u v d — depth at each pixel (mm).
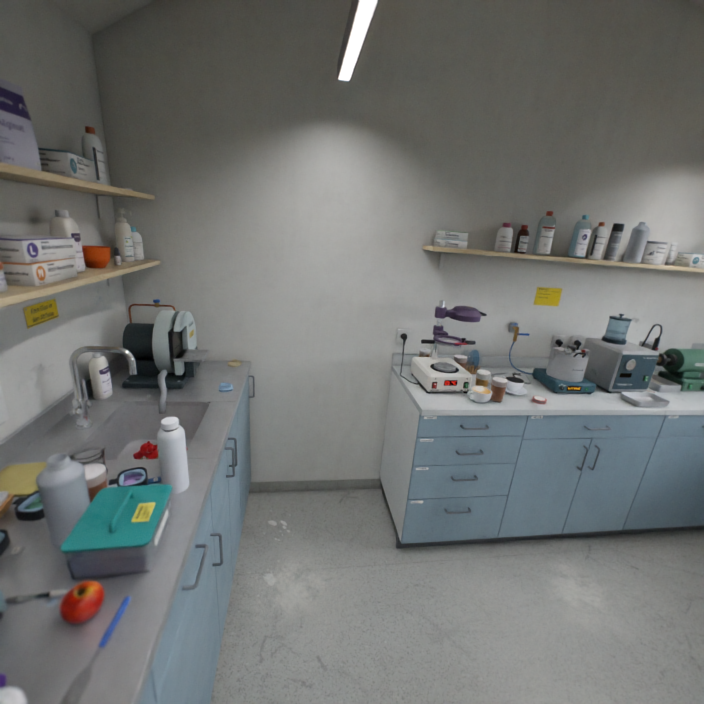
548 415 1845
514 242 2131
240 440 1871
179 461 1047
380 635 1624
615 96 1947
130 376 1744
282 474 2420
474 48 1782
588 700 1451
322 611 1707
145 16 1570
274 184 1855
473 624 1701
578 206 2115
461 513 1930
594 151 2026
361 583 1858
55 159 1166
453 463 1857
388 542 2119
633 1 1813
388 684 1450
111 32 1572
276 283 2017
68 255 1176
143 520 849
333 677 1459
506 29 1775
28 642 680
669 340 2513
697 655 1646
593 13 1806
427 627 1672
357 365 2243
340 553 2022
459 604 1789
